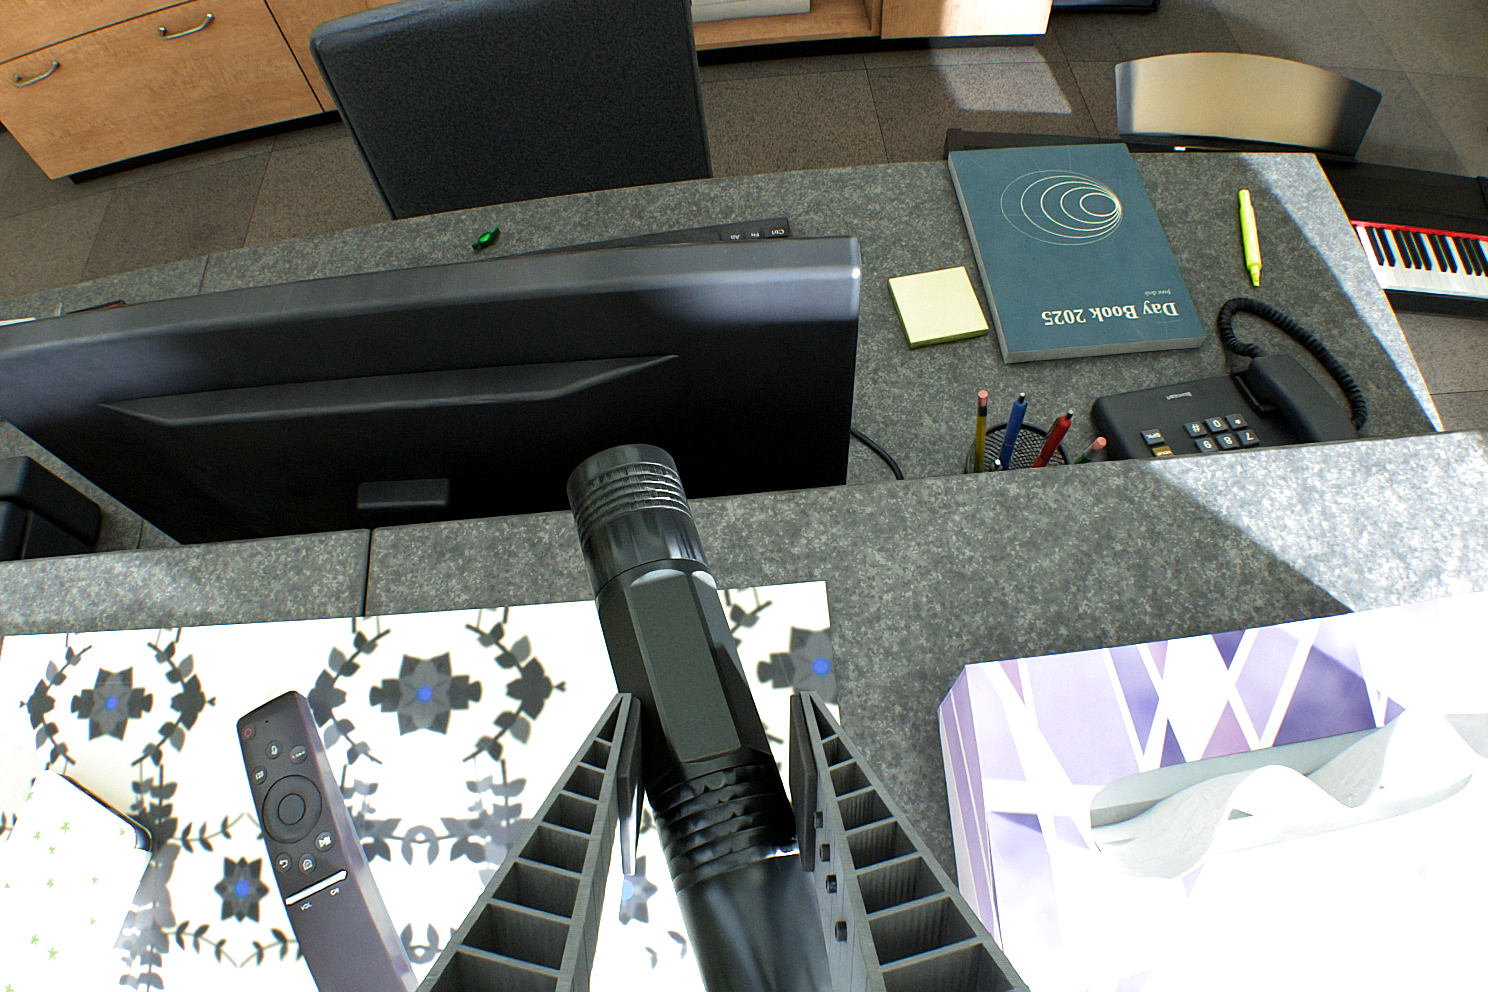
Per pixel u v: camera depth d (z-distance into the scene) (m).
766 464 0.546
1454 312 1.651
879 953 0.105
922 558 0.407
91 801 0.363
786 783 0.368
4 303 0.980
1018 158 0.915
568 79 1.008
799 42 2.049
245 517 0.593
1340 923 0.260
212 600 0.422
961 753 0.328
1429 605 0.304
